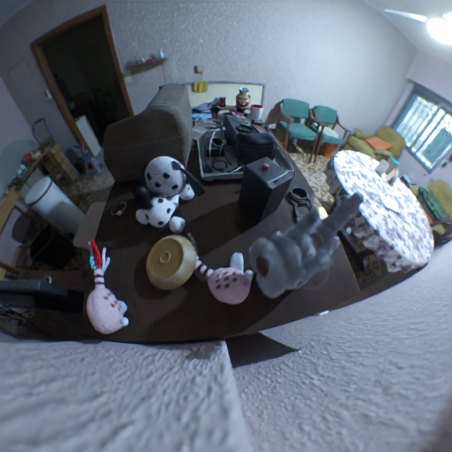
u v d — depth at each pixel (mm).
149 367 142
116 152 424
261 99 1769
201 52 1204
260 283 259
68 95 2087
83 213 1482
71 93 2114
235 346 595
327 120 1943
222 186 528
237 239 422
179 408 64
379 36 693
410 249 578
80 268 1195
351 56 1096
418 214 748
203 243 413
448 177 996
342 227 1417
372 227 659
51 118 1248
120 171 485
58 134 1489
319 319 690
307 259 211
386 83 1278
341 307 766
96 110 2474
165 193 398
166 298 332
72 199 1689
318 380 183
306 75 1469
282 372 262
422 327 141
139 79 1327
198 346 258
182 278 324
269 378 249
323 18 755
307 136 1821
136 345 262
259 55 1275
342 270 371
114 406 54
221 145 565
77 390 57
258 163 372
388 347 165
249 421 124
